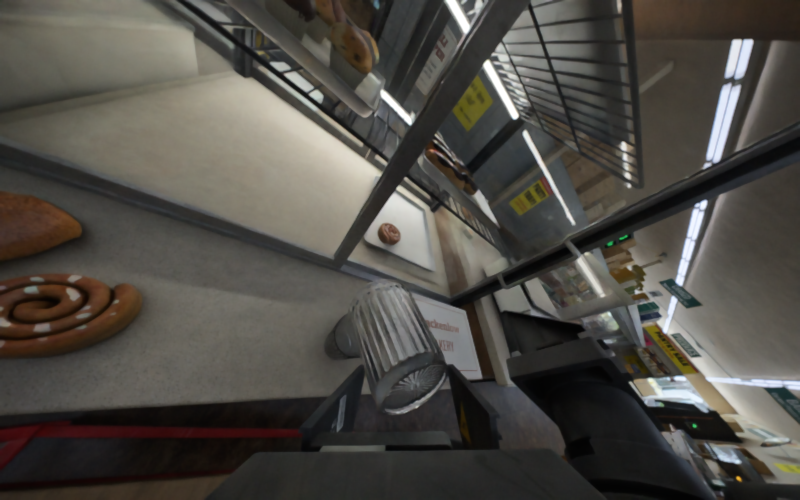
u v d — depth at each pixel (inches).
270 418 29.26
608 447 3.88
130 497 7.52
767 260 98.18
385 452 2.02
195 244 11.43
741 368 211.53
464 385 3.85
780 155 9.73
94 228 9.07
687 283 193.56
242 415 27.53
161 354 8.56
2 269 7.01
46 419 18.61
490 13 5.59
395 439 2.42
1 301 6.04
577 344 5.11
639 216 13.61
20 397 6.15
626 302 27.06
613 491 3.73
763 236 91.67
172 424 23.33
